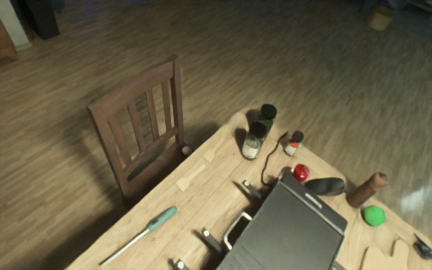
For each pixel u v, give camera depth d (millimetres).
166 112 1108
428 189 1955
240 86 2370
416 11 4223
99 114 779
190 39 2724
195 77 2352
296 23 3322
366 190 815
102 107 784
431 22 4026
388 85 2753
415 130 2360
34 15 2169
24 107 1857
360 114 2383
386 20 3440
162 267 688
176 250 719
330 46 3085
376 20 3488
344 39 3250
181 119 1192
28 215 1414
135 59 2381
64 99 1959
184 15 3015
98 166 1659
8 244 1315
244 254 630
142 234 708
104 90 2080
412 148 2207
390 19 3433
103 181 1601
